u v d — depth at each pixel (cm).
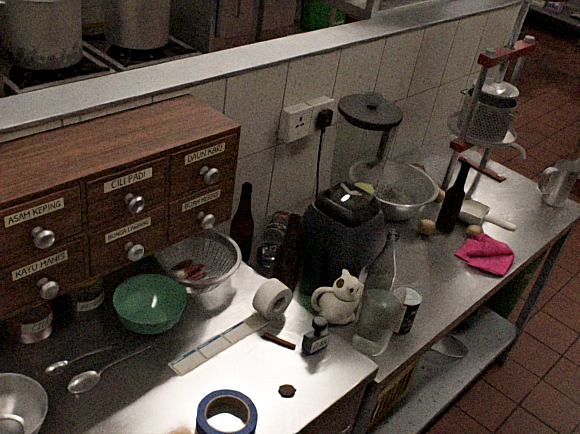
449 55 216.5
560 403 246.0
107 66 336.4
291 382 126.0
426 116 227.0
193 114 129.4
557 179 207.2
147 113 126.9
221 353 129.4
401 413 205.6
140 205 113.9
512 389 248.3
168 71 138.2
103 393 117.3
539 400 245.7
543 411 241.5
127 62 340.2
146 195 118.4
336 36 172.9
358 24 184.2
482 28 224.6
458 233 190.7
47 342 125.0
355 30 179.4
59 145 112.3
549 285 307.1
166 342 129.7
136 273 145.2
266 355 130.8
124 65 337.5
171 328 133.0
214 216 136.8
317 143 184.2
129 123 122.5
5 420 109.5
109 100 123.2
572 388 253.5
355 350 135.7
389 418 203.3
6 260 102.7
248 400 117.6
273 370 127.8
